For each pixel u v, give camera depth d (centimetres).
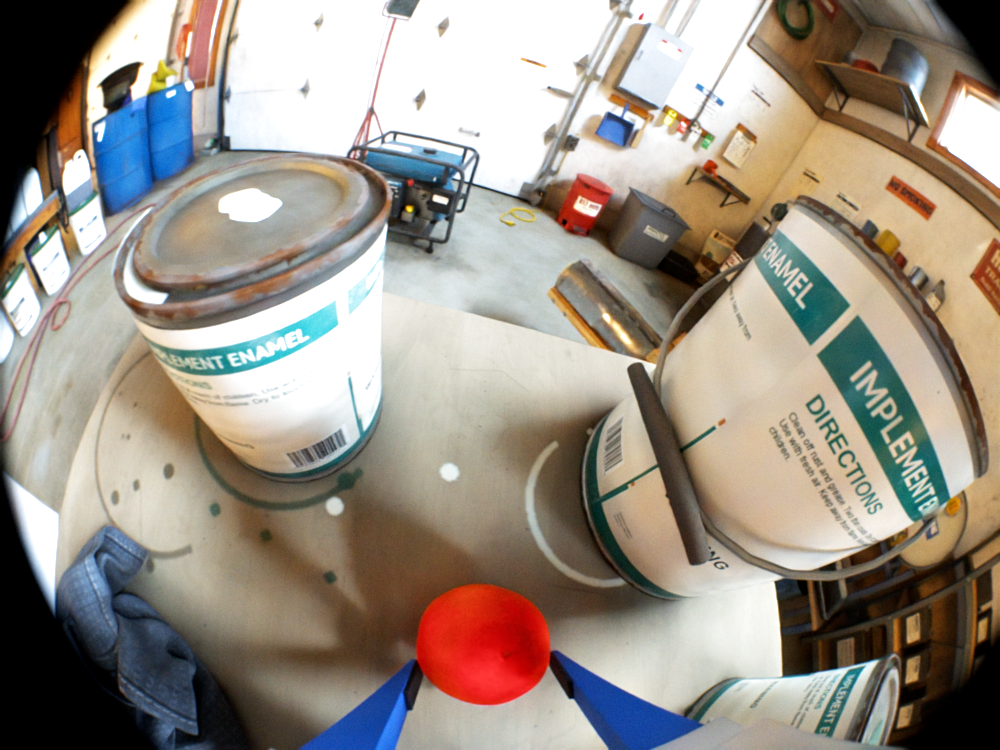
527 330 26.1
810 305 7.2
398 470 15.4
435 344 21.7
